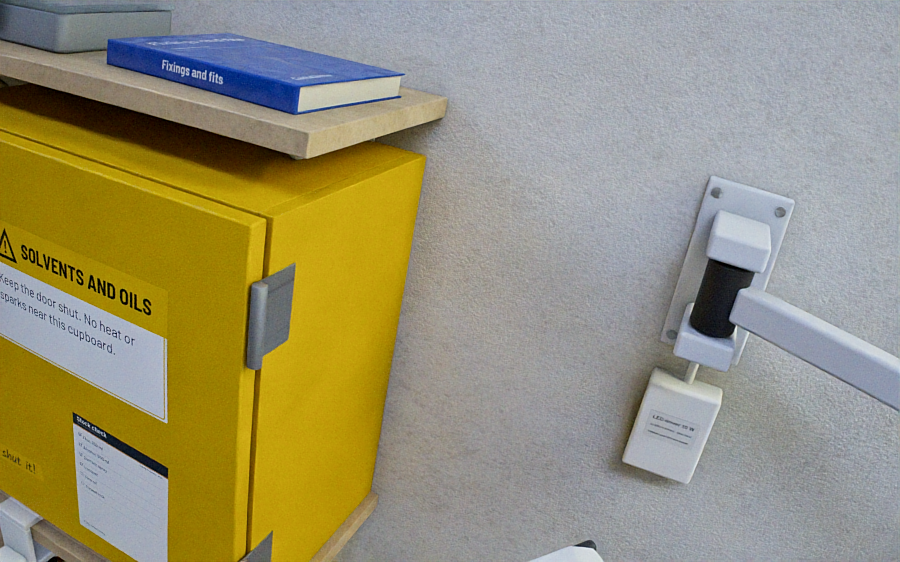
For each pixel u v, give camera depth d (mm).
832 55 507
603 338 650
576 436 691
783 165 546
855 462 591
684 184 582
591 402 674
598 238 624
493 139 633
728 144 558
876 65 496
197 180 495
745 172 560
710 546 671
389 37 640
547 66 595
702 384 619
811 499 617
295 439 584
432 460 765
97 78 499
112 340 524
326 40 664
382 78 564
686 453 620
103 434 565
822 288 562
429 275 698
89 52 581
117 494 585
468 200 659
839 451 595
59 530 660
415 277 705
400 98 593
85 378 552
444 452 756
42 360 570
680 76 557
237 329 471
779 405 605
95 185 483
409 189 646
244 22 691
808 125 530
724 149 561
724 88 546
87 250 506
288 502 608
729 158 561
